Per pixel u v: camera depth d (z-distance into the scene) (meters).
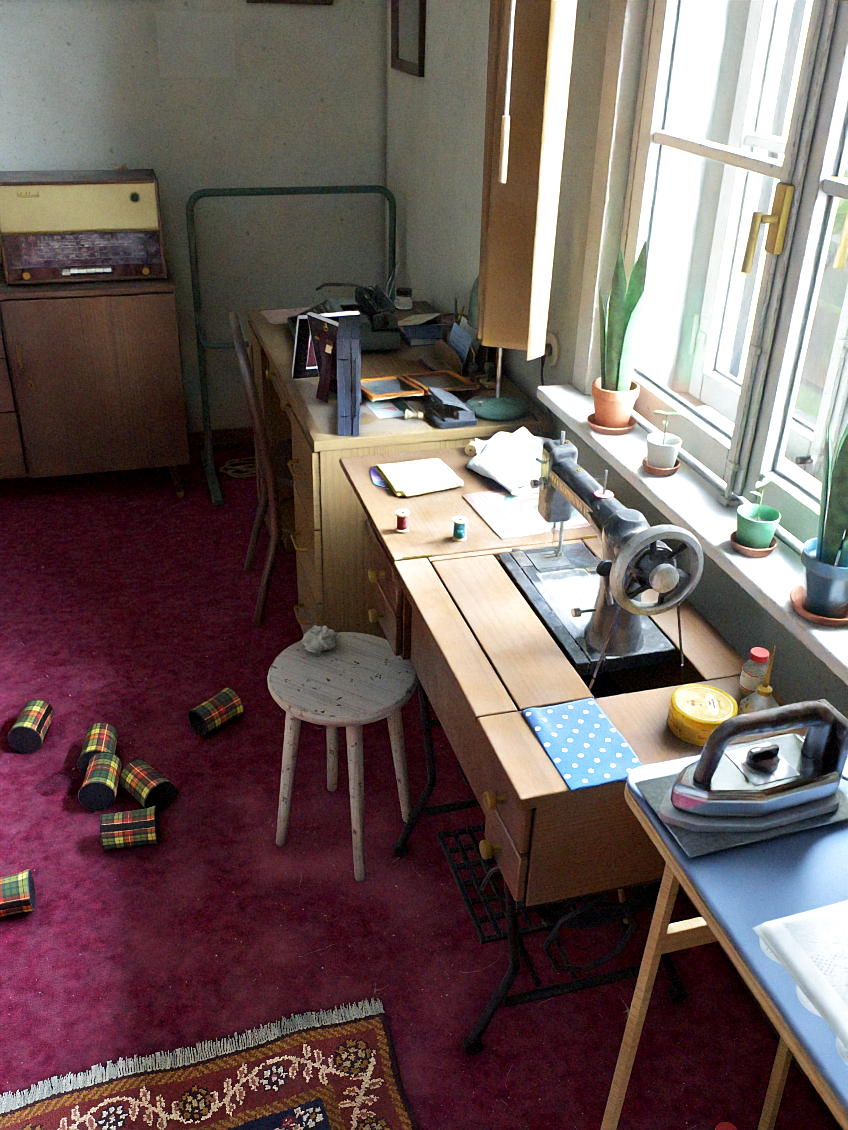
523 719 1.541
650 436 2.066
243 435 4.312
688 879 1.170
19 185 3.299
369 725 2.749
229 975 2.050
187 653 3.017
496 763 1.474
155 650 3.026
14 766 2.569
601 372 2.210
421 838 2.392
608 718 1.548
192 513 3.801
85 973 2.044
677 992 2.003
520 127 2.046
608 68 2.144
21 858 2.304
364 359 3.011
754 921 1.104
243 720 2.753
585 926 1.919
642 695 1.601
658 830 1.226
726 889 1.142
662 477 2.049
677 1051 1.930
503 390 2.814
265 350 3.111
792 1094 1.861
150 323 3.528
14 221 3.350
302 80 3.734
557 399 2.419
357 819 2.205
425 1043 1.930
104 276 3.502
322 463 2.508
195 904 2.204
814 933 1.090
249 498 3.923
